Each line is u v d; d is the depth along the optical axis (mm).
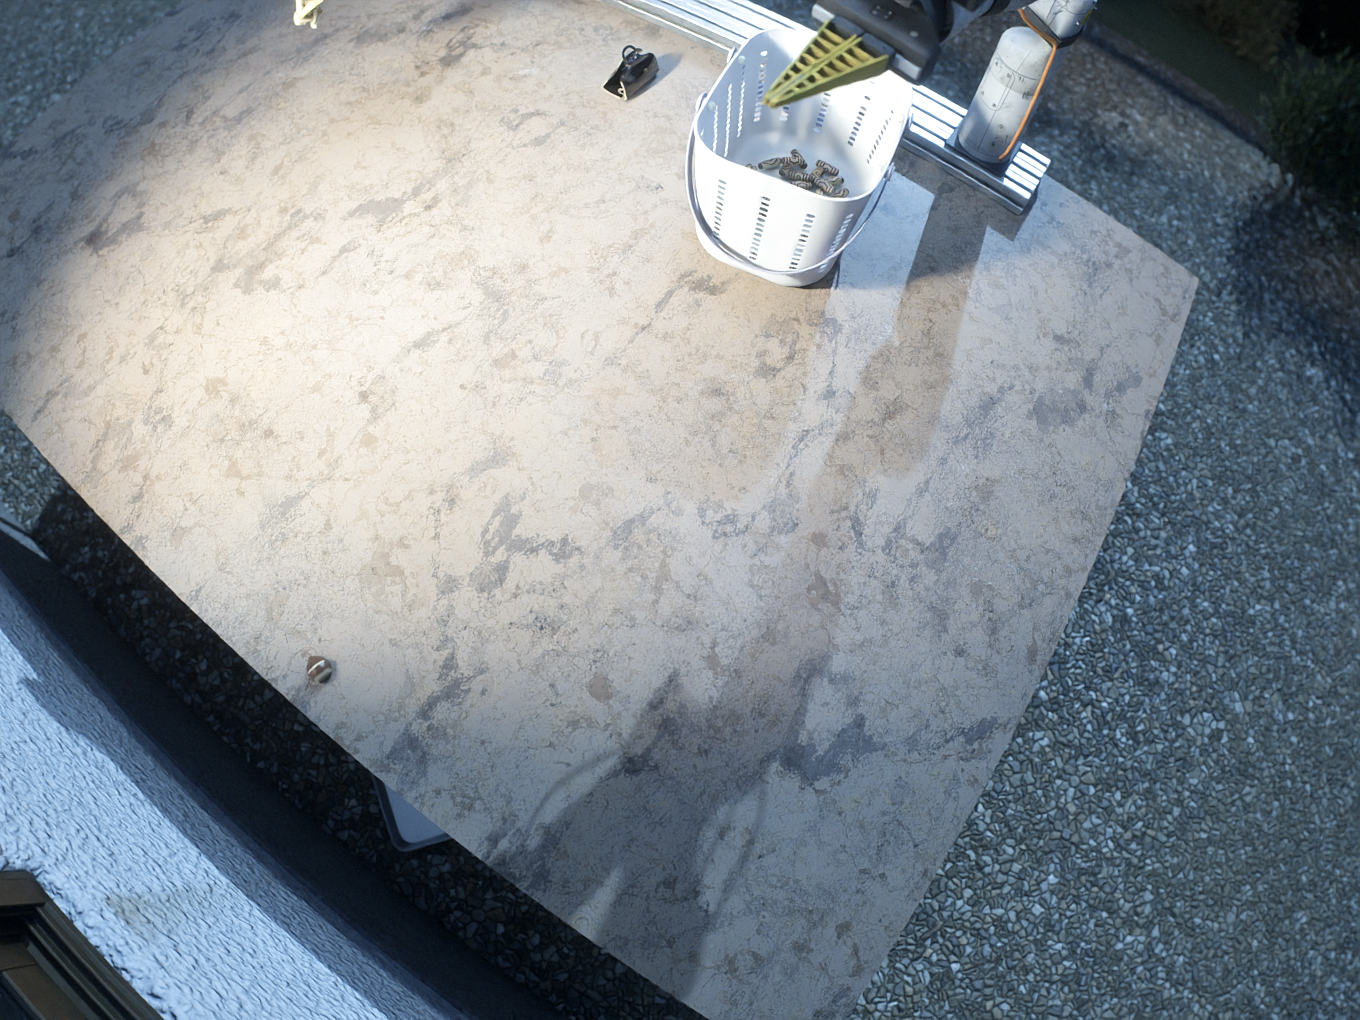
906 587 916
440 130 1134
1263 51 3055
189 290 1017
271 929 876
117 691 1216
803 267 987
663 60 1210
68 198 1078
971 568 928
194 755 1253
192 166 1102
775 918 783
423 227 1065
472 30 1225
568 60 1201
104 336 988
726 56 1222
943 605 910
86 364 971
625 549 916
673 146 1137
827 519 940
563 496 935
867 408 995
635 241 1069
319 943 946
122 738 1064
